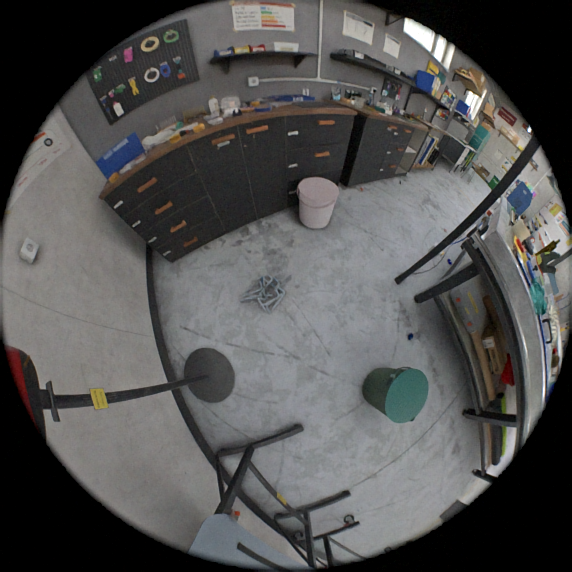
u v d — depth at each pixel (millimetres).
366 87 909
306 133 841
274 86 803
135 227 793
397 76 600
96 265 580
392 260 1257
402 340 1002
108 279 669
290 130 785
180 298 1168
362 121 899
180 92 544
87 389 257
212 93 680
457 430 570
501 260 319
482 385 541
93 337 423
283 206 1415
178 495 231
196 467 489
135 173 536
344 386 912
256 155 866
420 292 1046
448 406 714
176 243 1136
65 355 221
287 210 1474
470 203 1778
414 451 603
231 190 1020
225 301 1155
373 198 1562
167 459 386
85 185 467
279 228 1391
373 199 1555
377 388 719
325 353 1006
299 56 520
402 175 1809
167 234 1015
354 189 1613
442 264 1237
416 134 1233
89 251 531
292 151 942
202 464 545
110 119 358
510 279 284
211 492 387
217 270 1252
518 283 240
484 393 503
